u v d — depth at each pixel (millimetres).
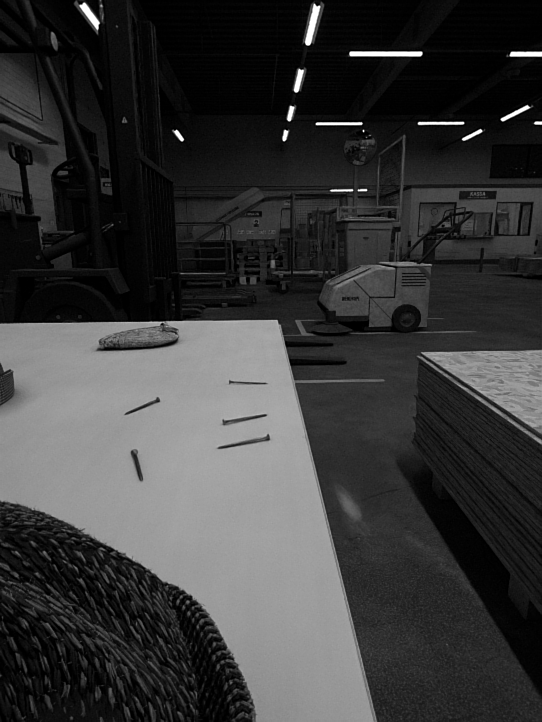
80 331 1370
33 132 7890
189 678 177
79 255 4765
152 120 3213
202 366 966
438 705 801
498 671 863
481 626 964
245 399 759
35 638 135
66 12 9990
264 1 9772
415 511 1378
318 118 18538
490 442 1084
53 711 129
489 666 873
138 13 10102
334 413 2175
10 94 7664
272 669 278
